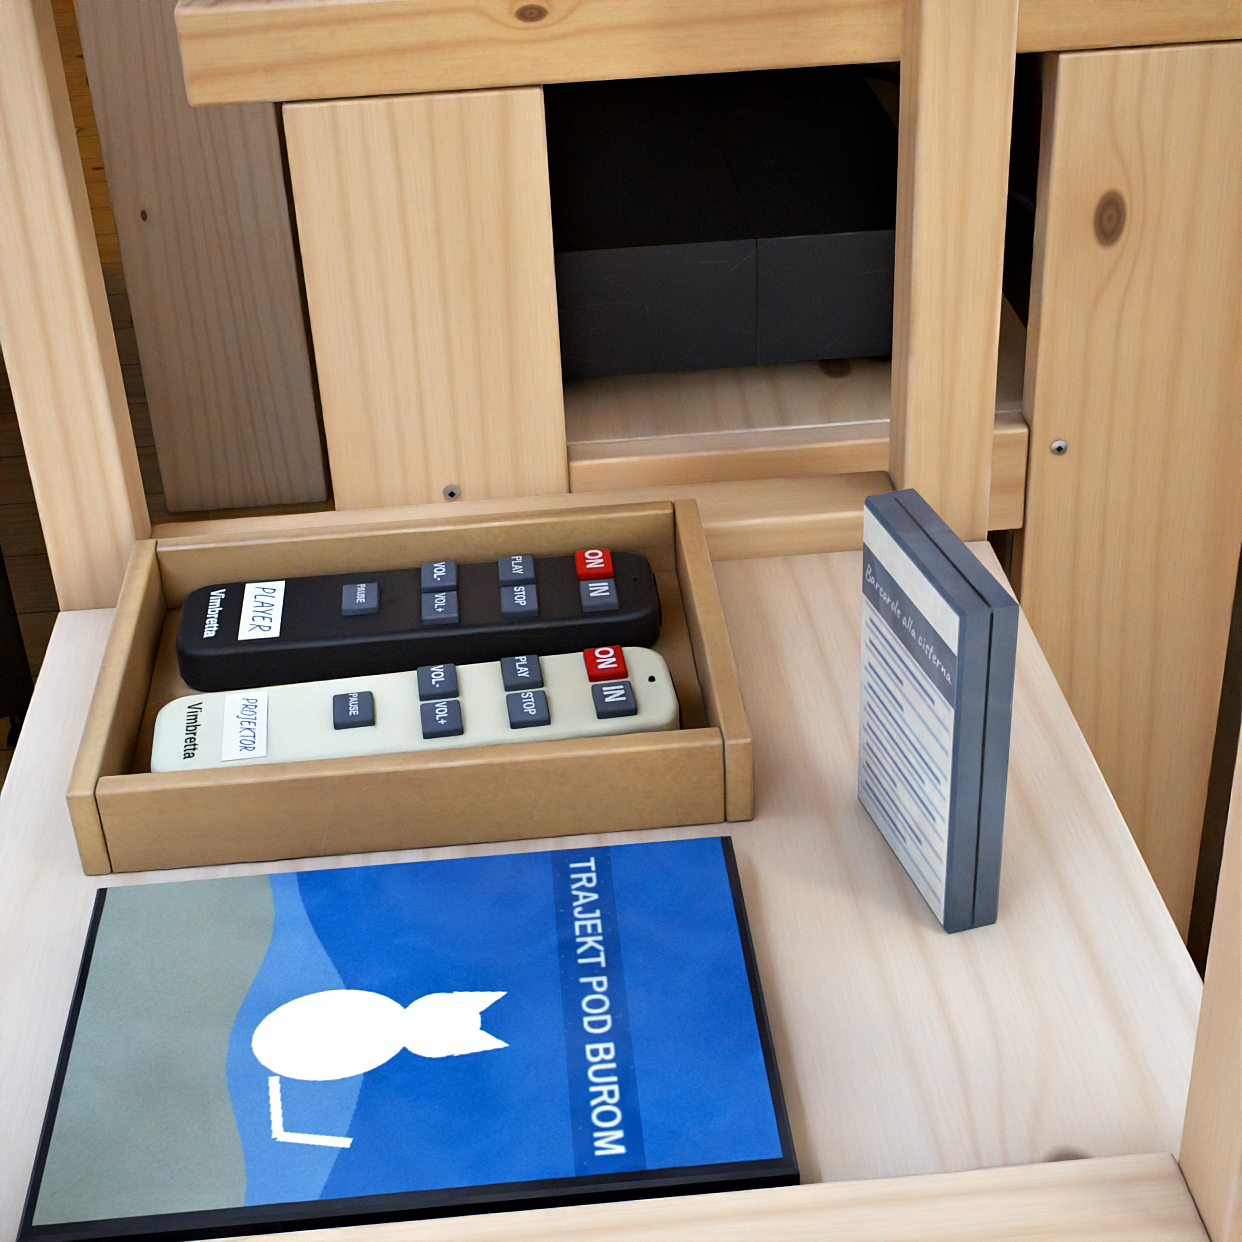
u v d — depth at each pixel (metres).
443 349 0.813
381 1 0.739
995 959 0.568
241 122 1.897
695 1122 0.500
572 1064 0.520
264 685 0.694
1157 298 0.826
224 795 0.606
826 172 0.938
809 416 0.874
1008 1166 0.482
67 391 0.713
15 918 0.602
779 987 0.562
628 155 0.971
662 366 0.895
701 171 0.946
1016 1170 0.480
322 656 0.689
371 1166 0.492
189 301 1.985
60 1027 0.560
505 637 0.692
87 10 1.832
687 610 0.716
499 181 0.778
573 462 0.847
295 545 0.734
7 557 2.039
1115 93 0.779
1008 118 0.689
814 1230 0.467
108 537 0.745
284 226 1.953
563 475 0.847
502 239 0.790
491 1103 0.509
